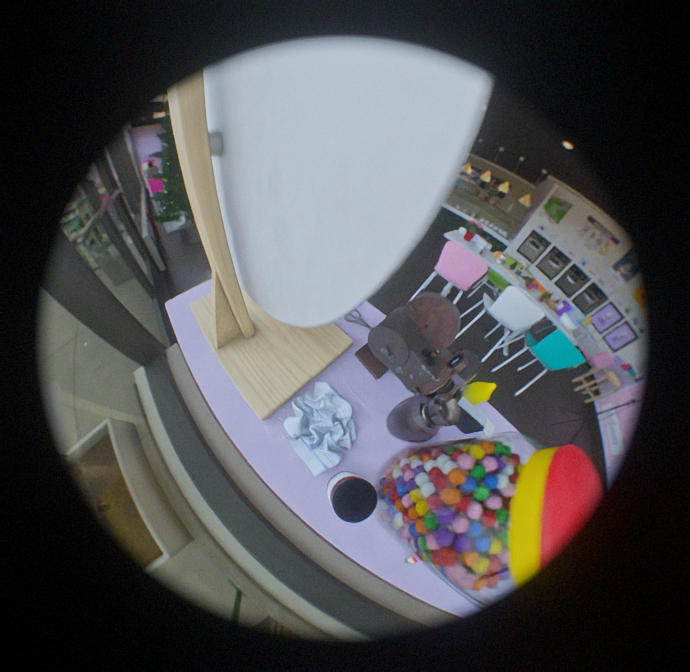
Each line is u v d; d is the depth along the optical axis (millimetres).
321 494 234
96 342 807
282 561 272
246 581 221
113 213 554
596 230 1471
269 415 279
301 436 282
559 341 889
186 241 1782
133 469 273
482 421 297
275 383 305
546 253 2593
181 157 95
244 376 299
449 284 2061
